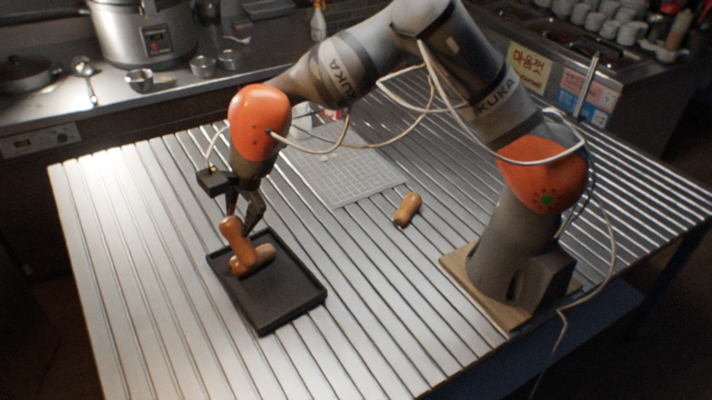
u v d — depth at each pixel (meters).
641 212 1.567
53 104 1.871
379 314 1.234
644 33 2.588
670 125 2.792
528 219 1.162
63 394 1.881
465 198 1.592
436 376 1.109
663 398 1.940
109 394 1.055
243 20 2.494
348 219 1.499
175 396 1.056
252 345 1.156
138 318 1.204
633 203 1.598
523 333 1.222
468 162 1.746
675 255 1.812
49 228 2.077
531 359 1.789
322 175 1.660
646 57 2.465
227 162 1.704
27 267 2.127
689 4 5.211
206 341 1.174
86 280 1.290
